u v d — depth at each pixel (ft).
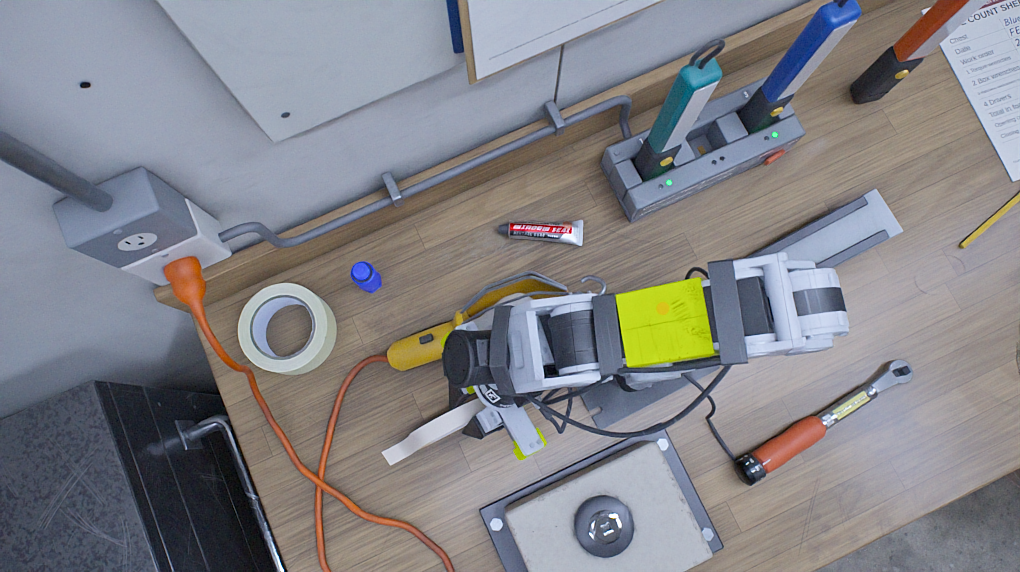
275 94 1.853
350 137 2.430
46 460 2.898
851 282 3.119
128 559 2.818
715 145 3.162
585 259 3.152
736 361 1.870
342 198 2.881
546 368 2.278
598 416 2.985
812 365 3.048
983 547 5.739
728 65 3.197
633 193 2.998
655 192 2.998
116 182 2.006
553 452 2.988
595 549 2.613
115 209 1.990
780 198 3.199
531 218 3.193
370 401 3.038
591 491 2.692
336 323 3.107
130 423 3.104
